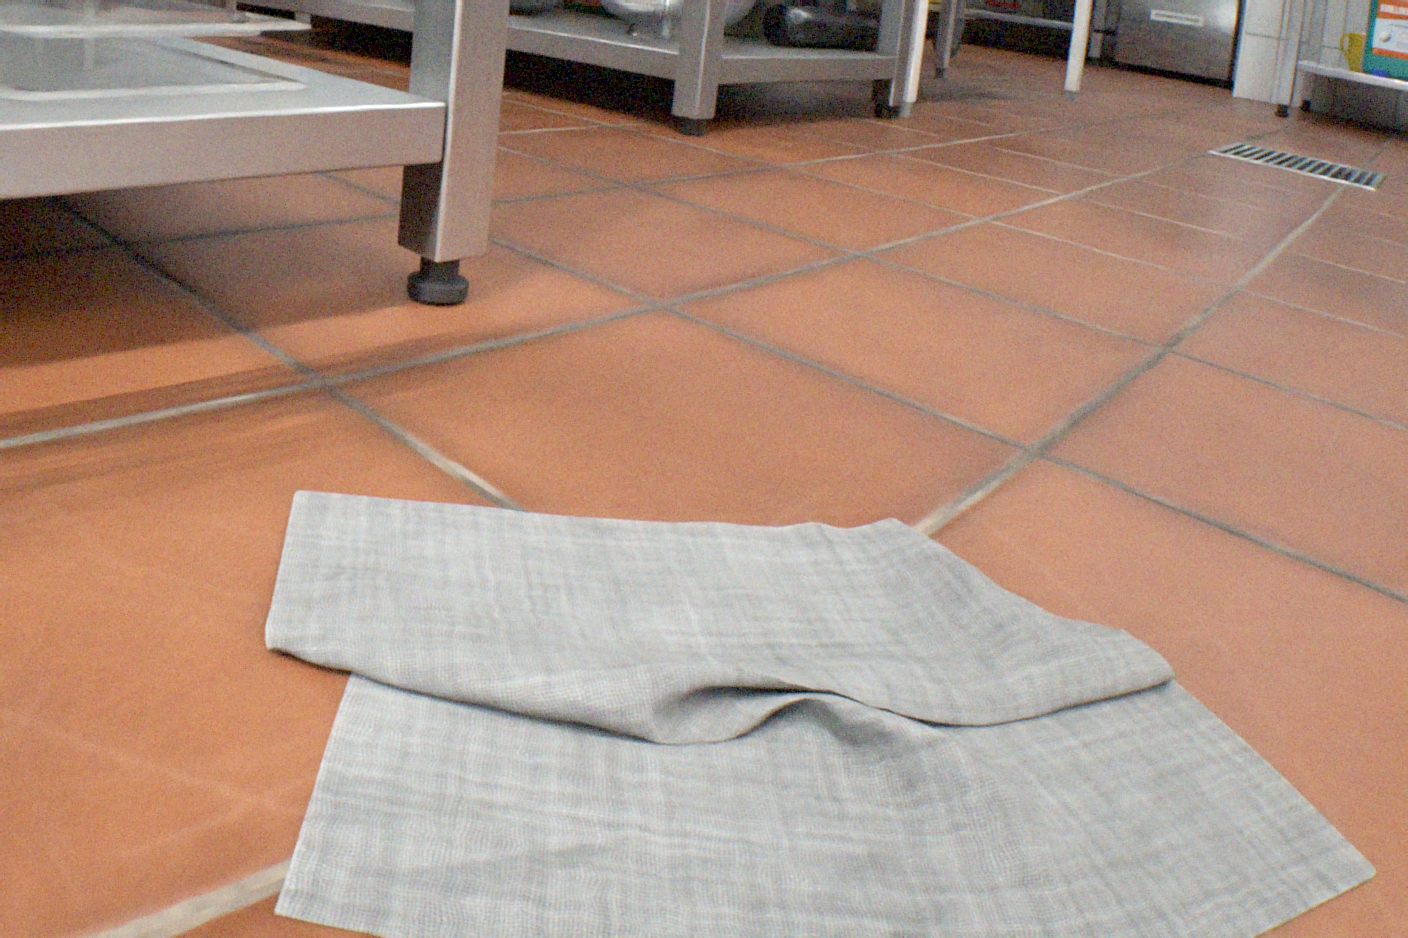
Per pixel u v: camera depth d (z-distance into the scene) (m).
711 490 0.416
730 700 0.276
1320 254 0.809
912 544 0.351
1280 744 0.227
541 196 0.922
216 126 0.521
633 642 0.313
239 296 0.634
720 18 1.243
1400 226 0.949
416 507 0.397
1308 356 0.545
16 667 0.296
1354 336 0.578
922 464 0.433
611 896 0.215
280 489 0.412
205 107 0.535
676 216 0.872
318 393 0.504
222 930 0.208
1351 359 0.535
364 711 0.284
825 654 0.300
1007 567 0.346
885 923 0.197
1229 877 0.184
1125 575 0.332
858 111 1.601
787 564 0.357
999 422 0.474
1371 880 0.165
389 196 0.896
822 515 0.393
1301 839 0.187
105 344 0.550
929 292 0.684
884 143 1.306
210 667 0.303
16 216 0.779
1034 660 0.270
